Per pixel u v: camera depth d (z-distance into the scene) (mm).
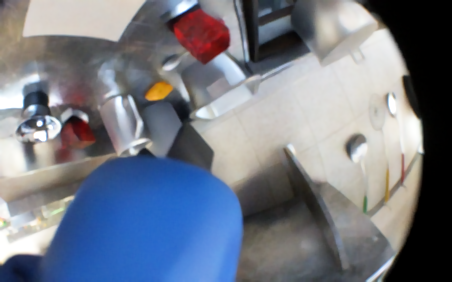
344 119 259
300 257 163
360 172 237
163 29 150
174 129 362
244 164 436
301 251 174
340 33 67
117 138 247
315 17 88
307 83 305
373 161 198
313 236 184
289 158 333
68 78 142
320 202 176
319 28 98
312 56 261
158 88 294
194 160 52
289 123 356
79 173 587
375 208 176
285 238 238
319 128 311
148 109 359
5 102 80
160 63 223
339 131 275
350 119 245
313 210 223
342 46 85
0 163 103
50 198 515
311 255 148
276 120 373
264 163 407
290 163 344
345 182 275
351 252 78
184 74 271
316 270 111
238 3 128
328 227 138
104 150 327
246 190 443
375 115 170
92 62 146
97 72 168
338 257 87
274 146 387
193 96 265
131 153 321
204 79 251
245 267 226
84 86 177
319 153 321
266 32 308
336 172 293
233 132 437
